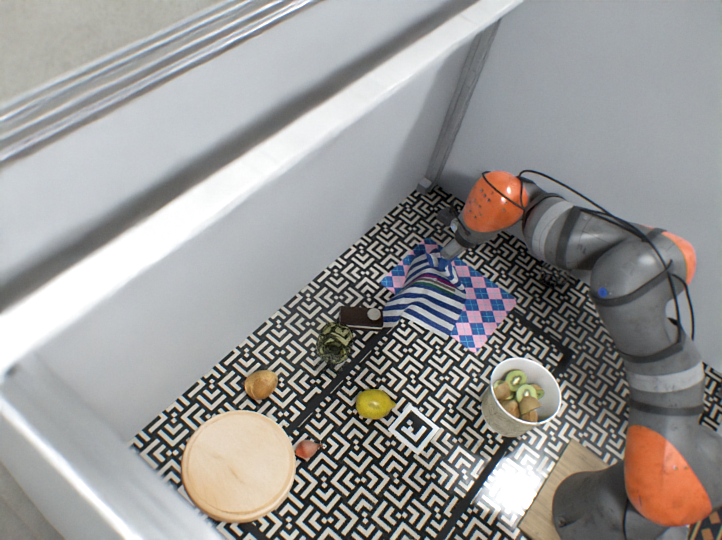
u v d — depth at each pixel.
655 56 1.499
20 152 0.691
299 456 1.533
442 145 2.028
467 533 1.505
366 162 1.642
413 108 1.678
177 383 1.527
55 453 0.484
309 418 1.610
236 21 0.845
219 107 0.997
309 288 1.845
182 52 0.798
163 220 0.611
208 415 1.572
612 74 1.587
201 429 1.523
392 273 1.924
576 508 1.488
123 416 1.397
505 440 1.662
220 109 1.002
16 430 0.518
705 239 1.686
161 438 1.519
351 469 1.550
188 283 1.266
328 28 1.111
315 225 1.623
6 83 0.833
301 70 1.124
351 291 1.863
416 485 1.553
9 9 0.775
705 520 2.518
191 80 0.906
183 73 0.822
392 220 2.054
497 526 1.526
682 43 1.446
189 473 1.457
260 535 1.427
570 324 1.922
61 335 1.027
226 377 1.639
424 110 1.755
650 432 1.208
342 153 1.485
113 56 0.763
